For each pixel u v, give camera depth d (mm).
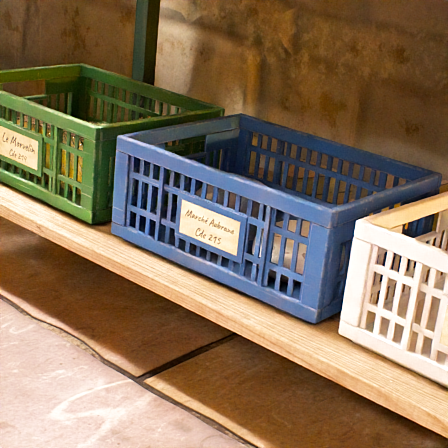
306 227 1373
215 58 2052
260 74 1978
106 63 2295
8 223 1985
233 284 1299
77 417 1316
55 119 1483
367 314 1170
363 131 1835
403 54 1738
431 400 1087
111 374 1438
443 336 1090
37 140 1529
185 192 1329
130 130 1476
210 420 1358
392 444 1337
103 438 1274
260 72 1977
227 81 2042
